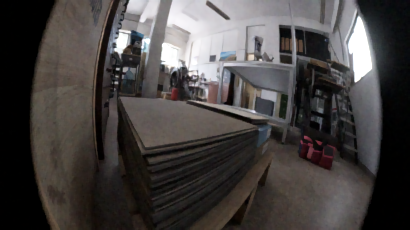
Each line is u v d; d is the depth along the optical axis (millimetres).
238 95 4952
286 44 3345
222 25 5423
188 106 419
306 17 2359
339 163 700
